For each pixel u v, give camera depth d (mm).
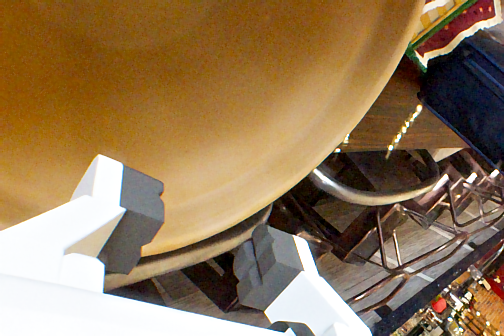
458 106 629
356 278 2442
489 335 9184
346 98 338
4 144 185
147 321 56
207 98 305
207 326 64
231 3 289
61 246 60
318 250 1420
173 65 285
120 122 258
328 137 342
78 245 65
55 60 220
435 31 514
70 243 62
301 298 114
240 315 1736
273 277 110
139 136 269
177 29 279
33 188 195
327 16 305
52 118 216
